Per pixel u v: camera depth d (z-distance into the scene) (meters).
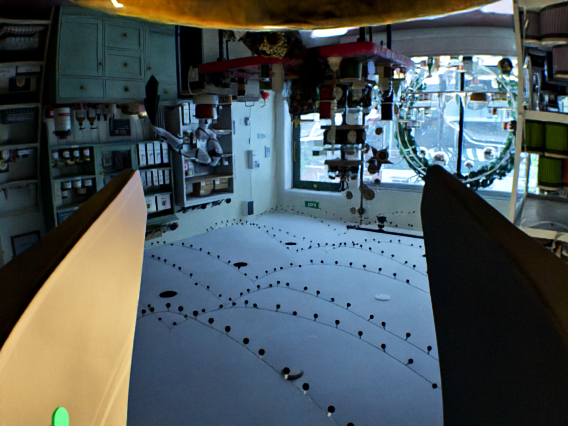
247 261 4.211
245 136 5.880
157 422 1.854
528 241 0.062
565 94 2.277
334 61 2.151
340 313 3.003
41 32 3.278
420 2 0.167
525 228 1.094
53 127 3.629
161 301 3.247
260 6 0.195
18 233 3.481
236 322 2.879
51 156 3.491
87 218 0.071
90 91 3.435
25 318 0.051
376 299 3.243
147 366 2.335
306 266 4.039
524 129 1.046
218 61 2.559
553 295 0.050
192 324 2.856
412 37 4.481
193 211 5.216
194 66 2.786
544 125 1.069
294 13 0.197
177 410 1.951
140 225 0.092
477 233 0.068
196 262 4.200
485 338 0.066
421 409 1.916
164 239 4.886
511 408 0.054
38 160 3.428
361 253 4.447
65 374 0.060
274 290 3.443
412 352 2.455
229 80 2.846
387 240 4.956
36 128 3.514
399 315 2.958
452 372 0.078
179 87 4.013
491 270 0.064
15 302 0.051
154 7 0.171
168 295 3.377
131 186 0.087
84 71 3.359
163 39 3.995
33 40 3.015
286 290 3.441
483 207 0.072
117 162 4.180
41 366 0.053
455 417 0.075
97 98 3.500
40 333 0.054
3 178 3.303
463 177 4.779
